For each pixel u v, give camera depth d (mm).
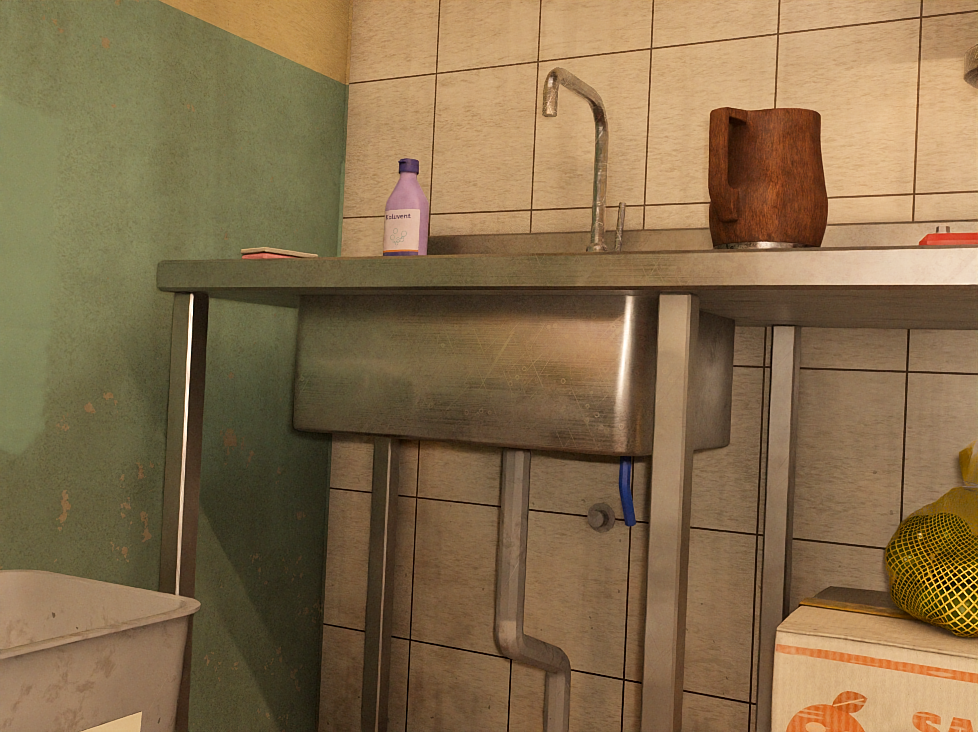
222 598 1722
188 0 1612
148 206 1556
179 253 1613
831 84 1544
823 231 1175
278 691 1854
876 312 1224
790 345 1502
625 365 1148
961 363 1448
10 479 1366
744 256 1024
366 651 1828
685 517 1081
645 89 1681
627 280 1080
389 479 1821
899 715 1065
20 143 1363
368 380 1305
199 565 1673
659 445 1081
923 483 1466
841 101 1536
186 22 1610
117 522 1524
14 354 1365
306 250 1882
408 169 1757
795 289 1003
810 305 1170
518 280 1140
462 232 1832
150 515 1579
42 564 1414
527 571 1751
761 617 1508
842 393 1521
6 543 1364
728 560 1592
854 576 1505
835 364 1527
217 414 1697
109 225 1494
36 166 1385
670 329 1080
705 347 1342
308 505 1911
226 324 1709
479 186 1819
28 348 1384
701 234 1612
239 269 1328
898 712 1065
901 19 1501
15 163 1357
